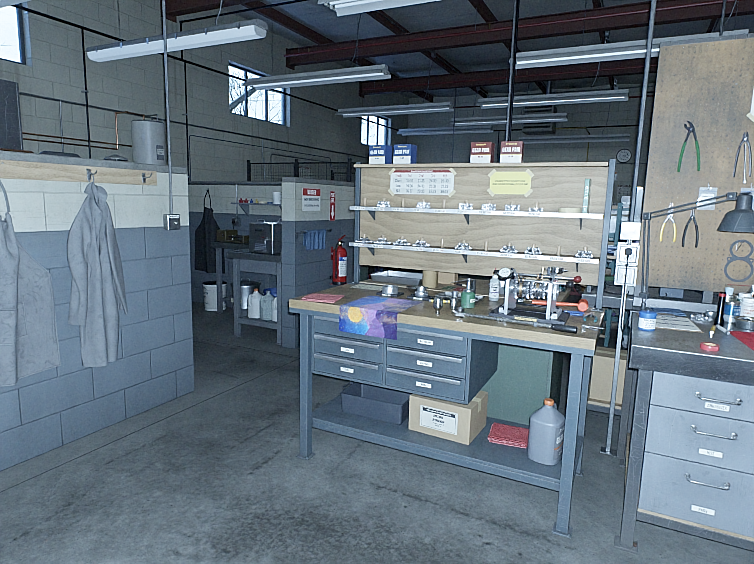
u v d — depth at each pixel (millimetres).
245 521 2263
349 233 5598
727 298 2435
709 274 2602
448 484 2603
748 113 2488
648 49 2613
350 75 7127
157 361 3434
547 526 2284
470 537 2195
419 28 8366
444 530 2237
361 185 3173
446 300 2691
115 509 2324
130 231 3158
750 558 2109
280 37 9057
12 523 2207
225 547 2091
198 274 6817
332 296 2760
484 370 2605
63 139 5831
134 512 2306
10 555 2013
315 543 2130
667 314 2482
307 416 2788
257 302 5196
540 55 6132
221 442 2984
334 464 2770
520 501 2471
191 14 7275
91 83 6063
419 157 14252
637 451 2074
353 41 8698
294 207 4659
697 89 2525
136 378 3297
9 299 2474
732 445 1908
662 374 1983
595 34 8485
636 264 2724
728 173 2512
